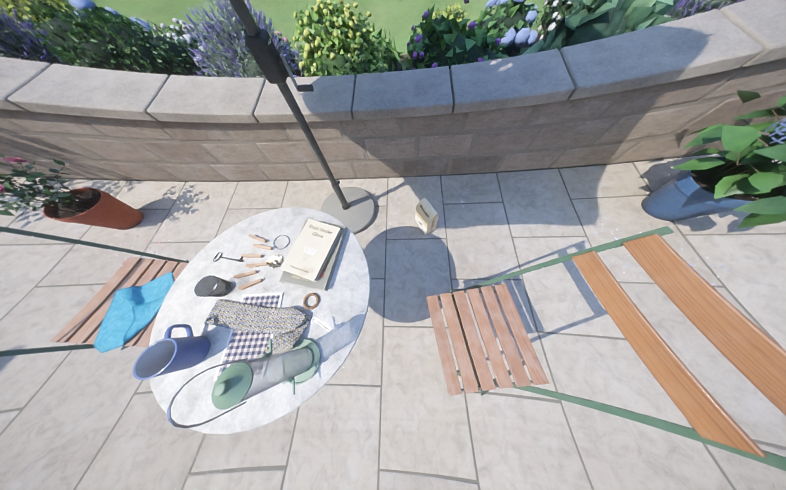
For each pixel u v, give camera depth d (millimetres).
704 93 1257
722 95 1277
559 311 1272
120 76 1466
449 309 896
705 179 1297
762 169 1118
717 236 1399
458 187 1700
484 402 1122
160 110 1327
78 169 1892
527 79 1208
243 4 650
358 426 1121
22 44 1859
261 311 677
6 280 1643
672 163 1626
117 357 1374
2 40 1824
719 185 1123
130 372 1334
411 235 1553
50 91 1404
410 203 1672
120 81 1445
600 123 1361
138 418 1239
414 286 1393
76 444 1231
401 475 1043
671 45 1178
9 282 1636
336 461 1080
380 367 1216
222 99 1350
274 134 1436
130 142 1590
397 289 1393
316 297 687
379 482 1042
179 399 616
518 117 1300
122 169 1853
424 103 1210
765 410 1098
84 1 2187
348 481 1052
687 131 1452
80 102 1364
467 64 1317
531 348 819
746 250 1360
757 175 1051
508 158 1593
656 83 1160
